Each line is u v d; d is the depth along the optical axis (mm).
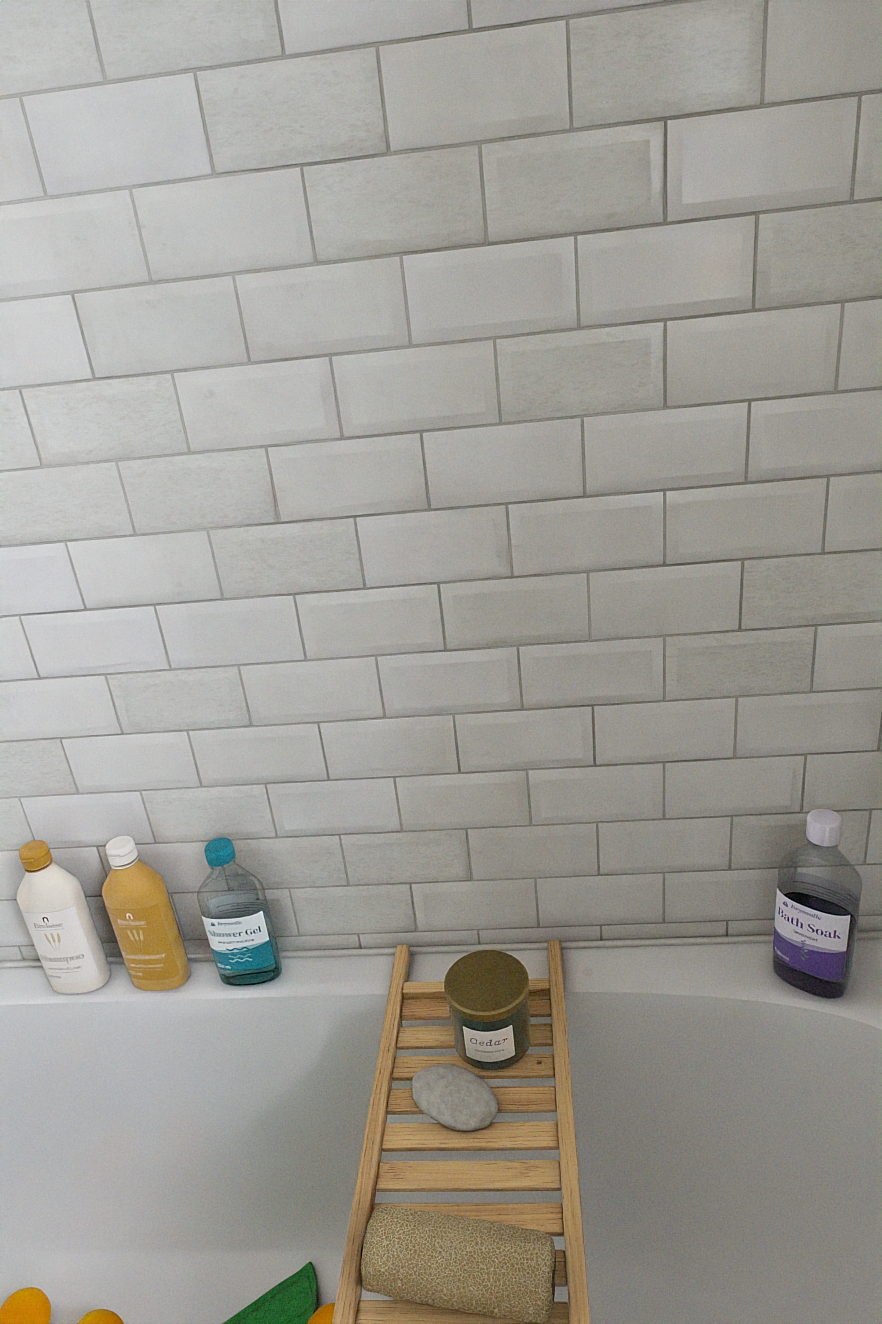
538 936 1009
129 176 699
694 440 758
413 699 885
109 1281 1096
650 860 952
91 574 849
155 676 895
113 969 1050
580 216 690
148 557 837
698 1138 993
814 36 631
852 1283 919
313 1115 1050
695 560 806
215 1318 1046
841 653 834
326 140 678
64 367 766
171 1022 1010
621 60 644
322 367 752
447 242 705
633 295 712
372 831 962
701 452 762
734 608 823
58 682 905
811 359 724
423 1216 661
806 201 677
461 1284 621
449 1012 855
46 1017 1022
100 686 903
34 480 812
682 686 860
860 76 640
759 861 944
